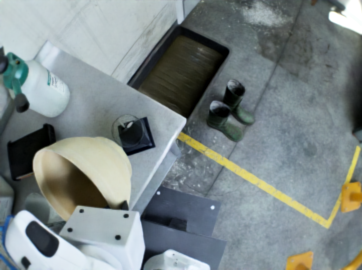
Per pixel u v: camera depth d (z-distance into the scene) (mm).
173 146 940
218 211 1409
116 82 652
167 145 609
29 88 465
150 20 1277
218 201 1420
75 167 367
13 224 121
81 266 132
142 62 1534
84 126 634
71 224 197
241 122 1499
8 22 460
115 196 265
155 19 1321
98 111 639
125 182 295
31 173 586
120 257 180
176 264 594
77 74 669
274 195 1411
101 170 260
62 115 647
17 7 456
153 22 1324
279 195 1407
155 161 603
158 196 1451
